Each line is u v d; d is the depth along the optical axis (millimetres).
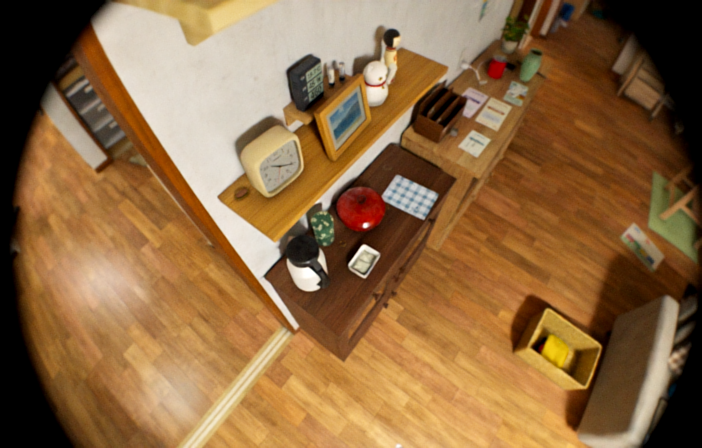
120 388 1671
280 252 1117
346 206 1132
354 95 721
